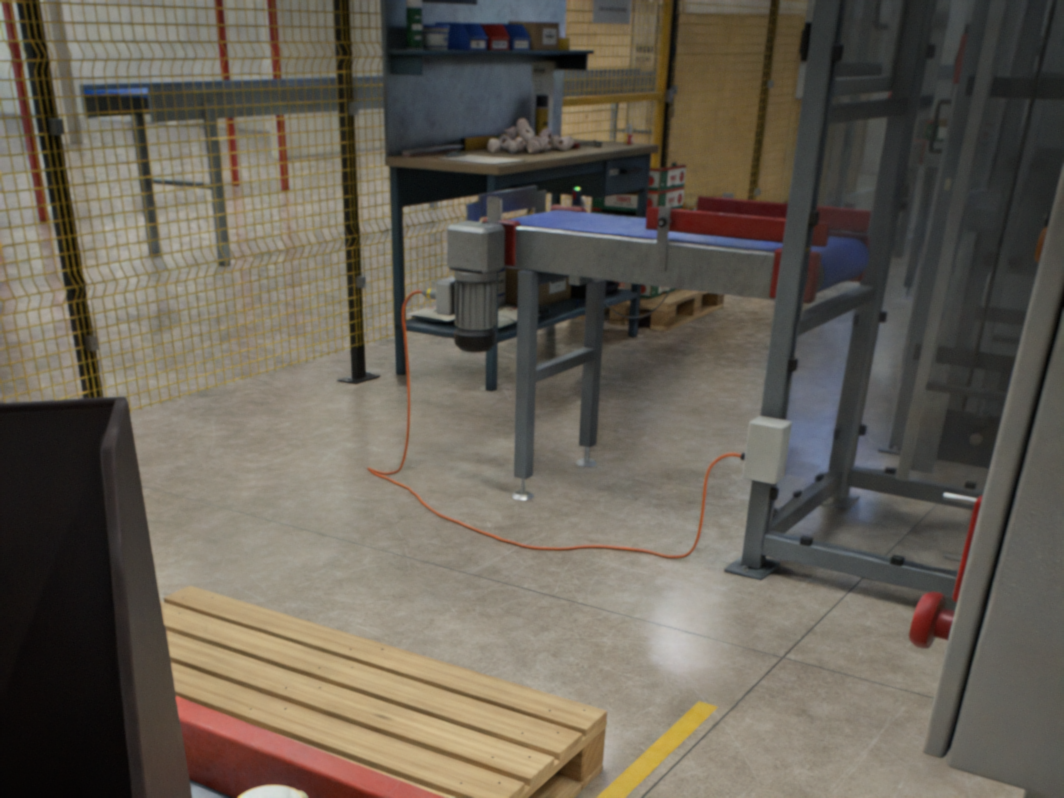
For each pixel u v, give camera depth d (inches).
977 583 28.19
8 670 18.21
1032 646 28.03
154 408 194.97
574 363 159.96
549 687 113.97
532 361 150.49
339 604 129.68
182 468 168.75
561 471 170.10
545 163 197.55
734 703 111.78
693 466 172.96
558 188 222.10
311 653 106.21
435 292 149.15
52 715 18.76
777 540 135.64
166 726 16.95
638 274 138.08
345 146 192.34
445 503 157.87
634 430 188.21
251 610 113.89
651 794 98.19
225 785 30.52
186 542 144.59
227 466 169.81
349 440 181.40
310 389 206.67
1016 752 29.40
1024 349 25.43
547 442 182.02
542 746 92.97
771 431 127.10
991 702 29.18
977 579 28.15
